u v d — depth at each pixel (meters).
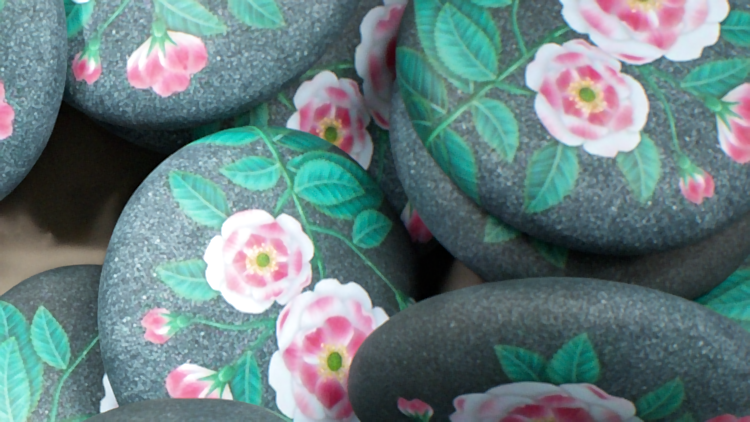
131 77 0.660
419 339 0.604
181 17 0.656
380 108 0.696
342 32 0.692
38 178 0.745
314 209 0.657
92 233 0.737
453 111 0.630
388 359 0.614
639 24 0.635
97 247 0.735
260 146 0.654
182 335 0.631
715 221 0.621
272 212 0.648
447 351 0.600
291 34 0.650
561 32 0.634
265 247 0.644
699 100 0.625
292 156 0.658
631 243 0.619
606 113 0.622
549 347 0.589
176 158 0.647
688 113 0.623
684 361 0.590
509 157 0.621
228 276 0.637
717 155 0.621
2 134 0.659
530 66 0.629
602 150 0.618
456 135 0.628
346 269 0.661
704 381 0.596
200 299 0.633
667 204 0.616
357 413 0.645
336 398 0.658
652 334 0.586
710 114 0.624
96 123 0.753
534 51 0.631
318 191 0.659
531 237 0.645
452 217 0.654
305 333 0.650
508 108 0.625
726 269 0.652
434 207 0.657
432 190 0.658
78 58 0.667
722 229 0.626
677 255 0.645
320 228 0.657
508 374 0.598
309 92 0.688
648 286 0.644
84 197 0.742
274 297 0.644
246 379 0.640
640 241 0.618
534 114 0.623
